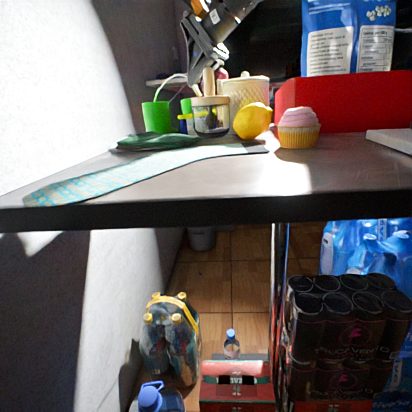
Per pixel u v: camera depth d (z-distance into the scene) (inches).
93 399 26.55
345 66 16.54
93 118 29.52
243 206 7.50
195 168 11.00
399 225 29.87
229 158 12.44
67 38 25.03
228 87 20.65
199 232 67.52
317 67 16.98
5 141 17.56
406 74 16.16
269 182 8.38
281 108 22.50
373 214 7.36
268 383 21.79
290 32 232.37
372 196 7.13
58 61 23.56
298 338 17.24
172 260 64.51
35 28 20.64
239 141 17.54
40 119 21.02
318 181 8.11
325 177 8.46
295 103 17.59
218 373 23.00
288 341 18.94
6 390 16.25
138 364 39.22
